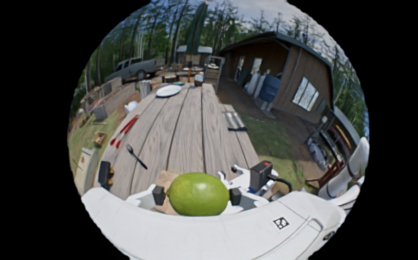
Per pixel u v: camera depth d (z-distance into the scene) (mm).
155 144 355
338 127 3299
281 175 1170
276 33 972
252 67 3911
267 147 1568
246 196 76
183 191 66
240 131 1039
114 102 1395
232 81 5630
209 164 349
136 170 248
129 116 442
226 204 75
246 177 207
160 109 555
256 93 3240
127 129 346
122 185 181
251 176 140
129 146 304
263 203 61
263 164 144
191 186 70
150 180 245
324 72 1656
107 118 1204
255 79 3306
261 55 2992
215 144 427
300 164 1395
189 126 481
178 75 3396
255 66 3680
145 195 53
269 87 2309
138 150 309
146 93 1296
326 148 2371
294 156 1534
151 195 60
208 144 419
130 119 425
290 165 1342
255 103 3097
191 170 316
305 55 1427
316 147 2017
